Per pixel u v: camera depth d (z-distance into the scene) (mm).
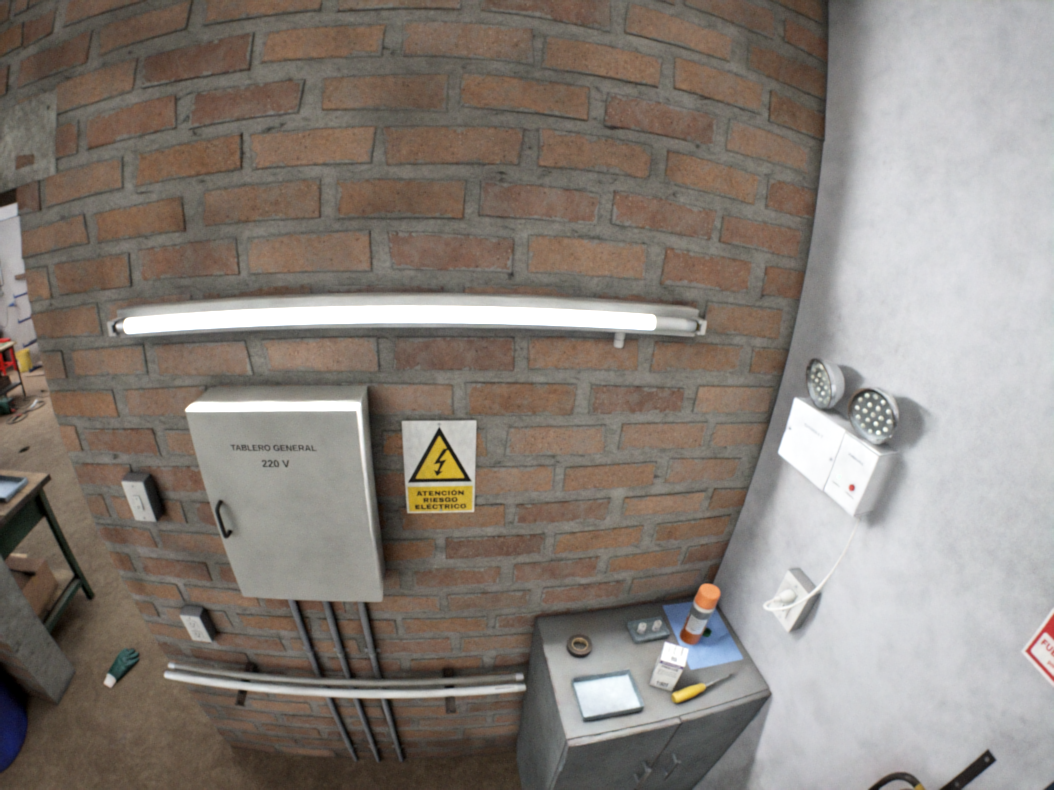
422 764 1578
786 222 897
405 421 950
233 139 658
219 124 642
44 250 632
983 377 515
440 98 702
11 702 1046
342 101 671
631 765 1021
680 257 896
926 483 635
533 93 720
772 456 1111
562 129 760
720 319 969
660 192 836
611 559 1221
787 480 1048
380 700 1364
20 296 4697
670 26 685
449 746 1570
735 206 867
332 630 1154
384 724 1439
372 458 974
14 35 389
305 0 570
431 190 771
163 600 1063
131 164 625
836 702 772
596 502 1123
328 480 849
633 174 810
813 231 912
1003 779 319
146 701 1508
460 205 790
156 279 731
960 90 441
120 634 1798
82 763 1082
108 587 2061
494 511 1084
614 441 1061
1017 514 438
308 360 862
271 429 786
